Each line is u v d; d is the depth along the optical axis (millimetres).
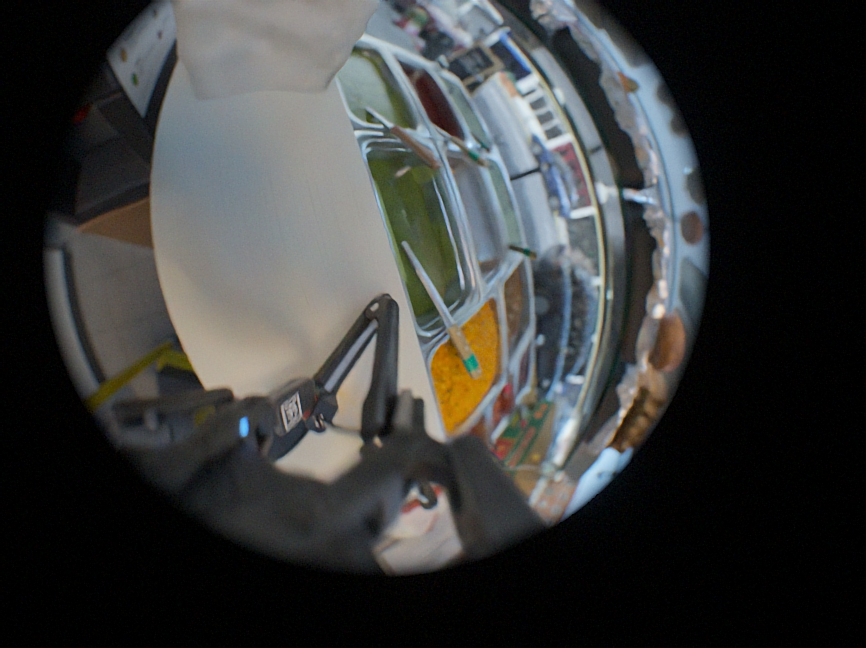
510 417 416
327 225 160
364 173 186
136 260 487
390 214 305
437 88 394
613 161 94
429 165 216
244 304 117
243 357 109
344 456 125
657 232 56
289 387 78
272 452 66
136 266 483
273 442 71
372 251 179
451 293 337
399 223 311
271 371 117
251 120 131
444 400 261
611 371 104
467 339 297
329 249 159
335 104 180
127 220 210
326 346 144
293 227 145
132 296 446
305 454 108
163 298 559
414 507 125
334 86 182
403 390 81
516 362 418
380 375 87
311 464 107
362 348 139
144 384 362
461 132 400
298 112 156
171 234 92
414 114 303
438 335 250
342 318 156
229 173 120
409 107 305
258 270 127
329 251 158
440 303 269
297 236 146
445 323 255
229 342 106
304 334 137
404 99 306
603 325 226
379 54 301
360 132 228
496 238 413
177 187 95
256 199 131
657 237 56
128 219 210
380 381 83
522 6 71
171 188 92
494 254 424
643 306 74
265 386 112
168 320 555
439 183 314
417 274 317
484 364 308
